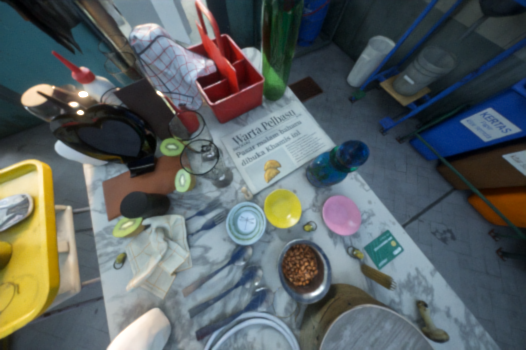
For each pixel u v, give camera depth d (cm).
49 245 30.8
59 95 28.7
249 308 26.5
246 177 35.1
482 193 104.3
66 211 52.7
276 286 28.3
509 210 92.4
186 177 31.2
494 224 102.3
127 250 30.1
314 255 28.5
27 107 27.1
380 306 21.1
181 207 33.2
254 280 28.2
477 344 25.6
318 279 26.3
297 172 36.1
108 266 29.3
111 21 34.7
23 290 29.0
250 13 138.2
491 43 86.4
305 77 150.5
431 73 93.0
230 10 128.8
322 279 25.3
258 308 26.7
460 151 99.9
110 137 28.5
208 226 31.7
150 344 21.2
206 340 25.6
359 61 129.5
